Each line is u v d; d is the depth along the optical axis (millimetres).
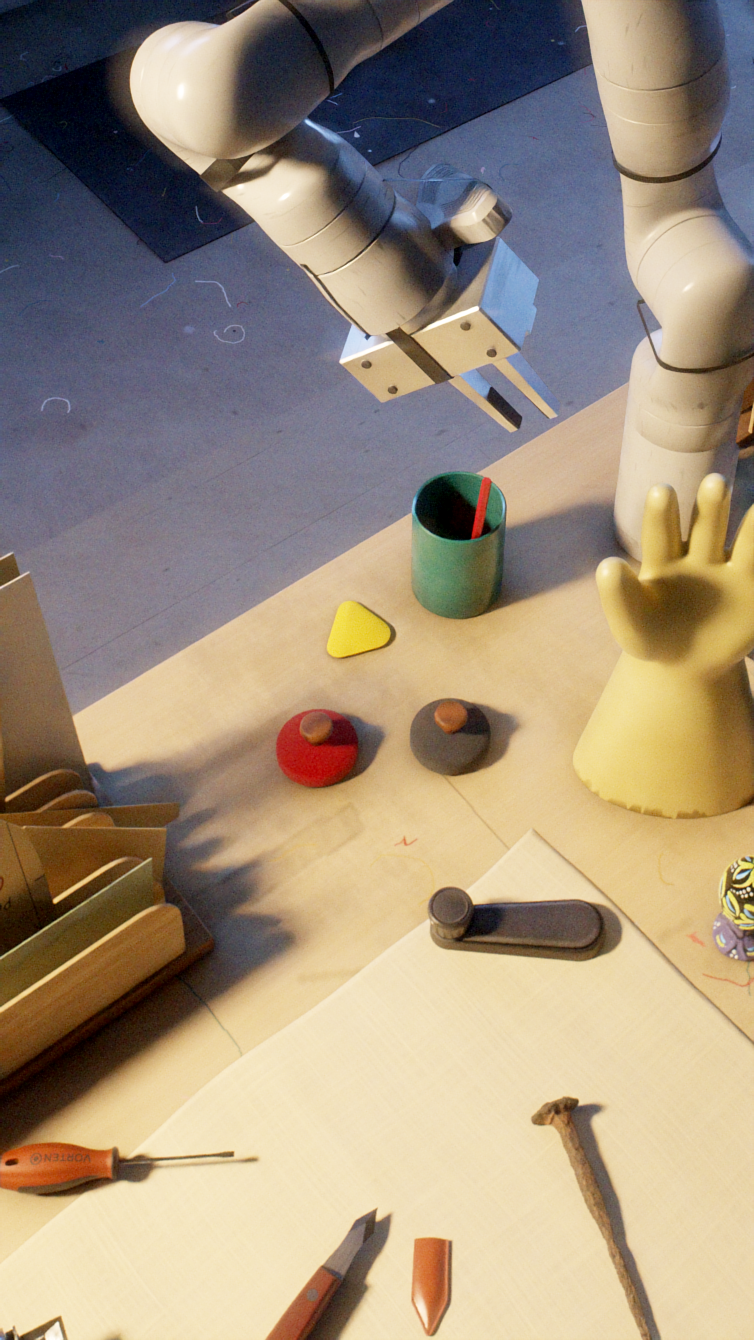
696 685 1258
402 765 1371
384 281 1025
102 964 1173
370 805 1344
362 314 1040
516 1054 1204
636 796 1338
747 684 1297
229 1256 1101
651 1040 1215
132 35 3694
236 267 3156
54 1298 1079
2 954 1163
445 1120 1169
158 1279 1089
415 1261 1100
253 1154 1148
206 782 1353
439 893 1258
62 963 1171
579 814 1346
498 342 1045
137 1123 1160
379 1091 1182
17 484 2751
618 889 1300
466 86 3597
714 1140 1166
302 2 976
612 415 1666
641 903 1292
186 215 3252
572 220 3295
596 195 3355
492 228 1036
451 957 1255
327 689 1421
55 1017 1168
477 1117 1171
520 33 3751
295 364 2977
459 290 1054
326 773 1346
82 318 3040
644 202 1350
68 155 3372
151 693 1412
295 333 3034
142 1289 1085
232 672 1430
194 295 3096
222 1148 1150
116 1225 1112
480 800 1351
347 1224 1118
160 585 2614
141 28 3715
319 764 1348
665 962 1258
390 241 1023
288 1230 1114
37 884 1163
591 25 1205
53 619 2560
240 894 1285
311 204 998
